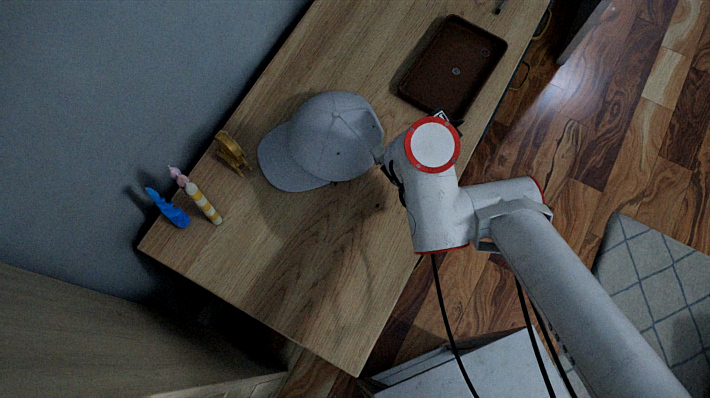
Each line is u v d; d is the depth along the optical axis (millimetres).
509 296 1776
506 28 1129
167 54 786
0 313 408
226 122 1030
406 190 675
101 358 452
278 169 979
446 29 1118
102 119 720
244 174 989
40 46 563
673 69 2129
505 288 1786
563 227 1871
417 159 644
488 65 1088
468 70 1083
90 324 569
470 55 1096
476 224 651
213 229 949
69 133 672
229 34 930
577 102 2060
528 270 571
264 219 958
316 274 924
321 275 924
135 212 931
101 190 801
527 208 631
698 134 2023
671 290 1796
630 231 1869
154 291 1190
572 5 2233
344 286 918
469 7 1146
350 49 1098
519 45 1114
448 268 1806
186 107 916
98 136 730
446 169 648
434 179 651
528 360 955
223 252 934
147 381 466
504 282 1793
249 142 1014
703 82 2110
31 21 537
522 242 594
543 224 606
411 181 664
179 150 970
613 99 2069
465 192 668
